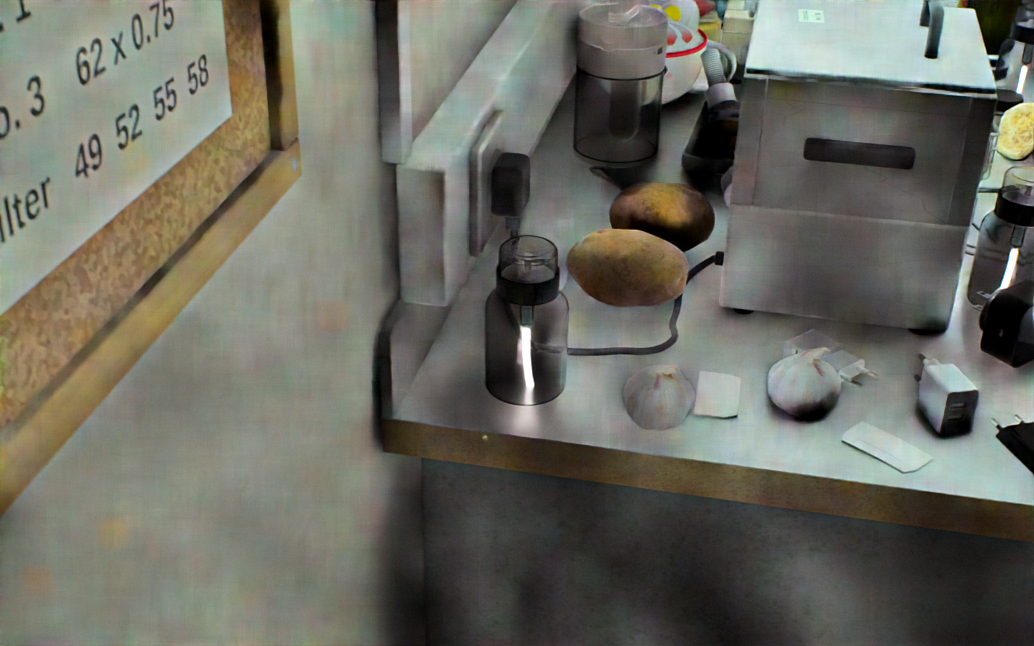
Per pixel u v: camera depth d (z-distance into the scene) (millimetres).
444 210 886
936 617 949
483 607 1034
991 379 1016
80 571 541
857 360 1007
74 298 485
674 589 986
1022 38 1455
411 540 1108
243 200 613
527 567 1004
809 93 980
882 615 958
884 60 999
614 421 957
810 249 1041
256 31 621
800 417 957
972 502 891
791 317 1093
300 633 840
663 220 1130
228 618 713
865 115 979
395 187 930
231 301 663
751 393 992
